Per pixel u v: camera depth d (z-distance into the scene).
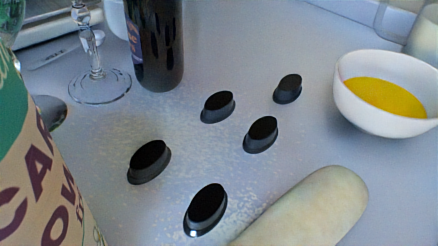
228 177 0.276
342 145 0.309
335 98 0.310
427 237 0.243
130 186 0.264
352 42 0.457
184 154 0.292
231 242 0.210
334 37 0.466
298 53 0.429
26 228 0.094
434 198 0.269
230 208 0.254
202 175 0.276
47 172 0.102
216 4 0.531
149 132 0.310
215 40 0.445
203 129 0.316
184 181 0.270
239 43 0.442
